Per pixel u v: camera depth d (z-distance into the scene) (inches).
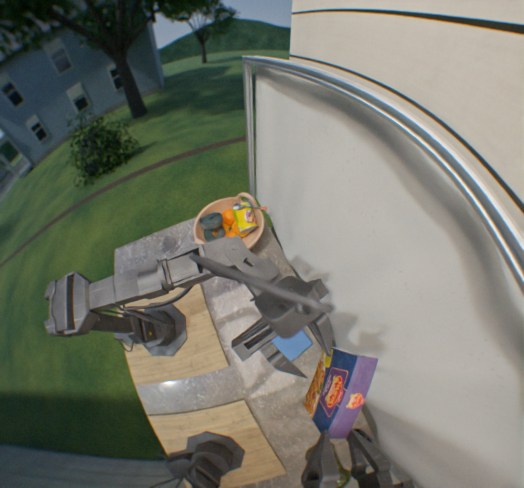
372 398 12.37
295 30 7.70
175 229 30.25
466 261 3.92
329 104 8.64
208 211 27.93
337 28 5.12
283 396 16.92
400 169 6.52
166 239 29.22
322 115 9.74
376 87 6.06
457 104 2.64
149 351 18.95
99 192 84.39
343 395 5.75
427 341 6.39
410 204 6.76
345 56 6.33
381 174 7.72
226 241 8.99
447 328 5.05
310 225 16.99
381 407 10.47
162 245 28.62
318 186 13.42
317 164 12.47
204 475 6.73
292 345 19.99
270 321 4.82
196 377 18.30
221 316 22.81
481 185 2.29
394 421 8.28
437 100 3.41
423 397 5.61
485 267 2.97
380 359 10.83
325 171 11.90
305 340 20.25
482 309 3.03
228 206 29.32
